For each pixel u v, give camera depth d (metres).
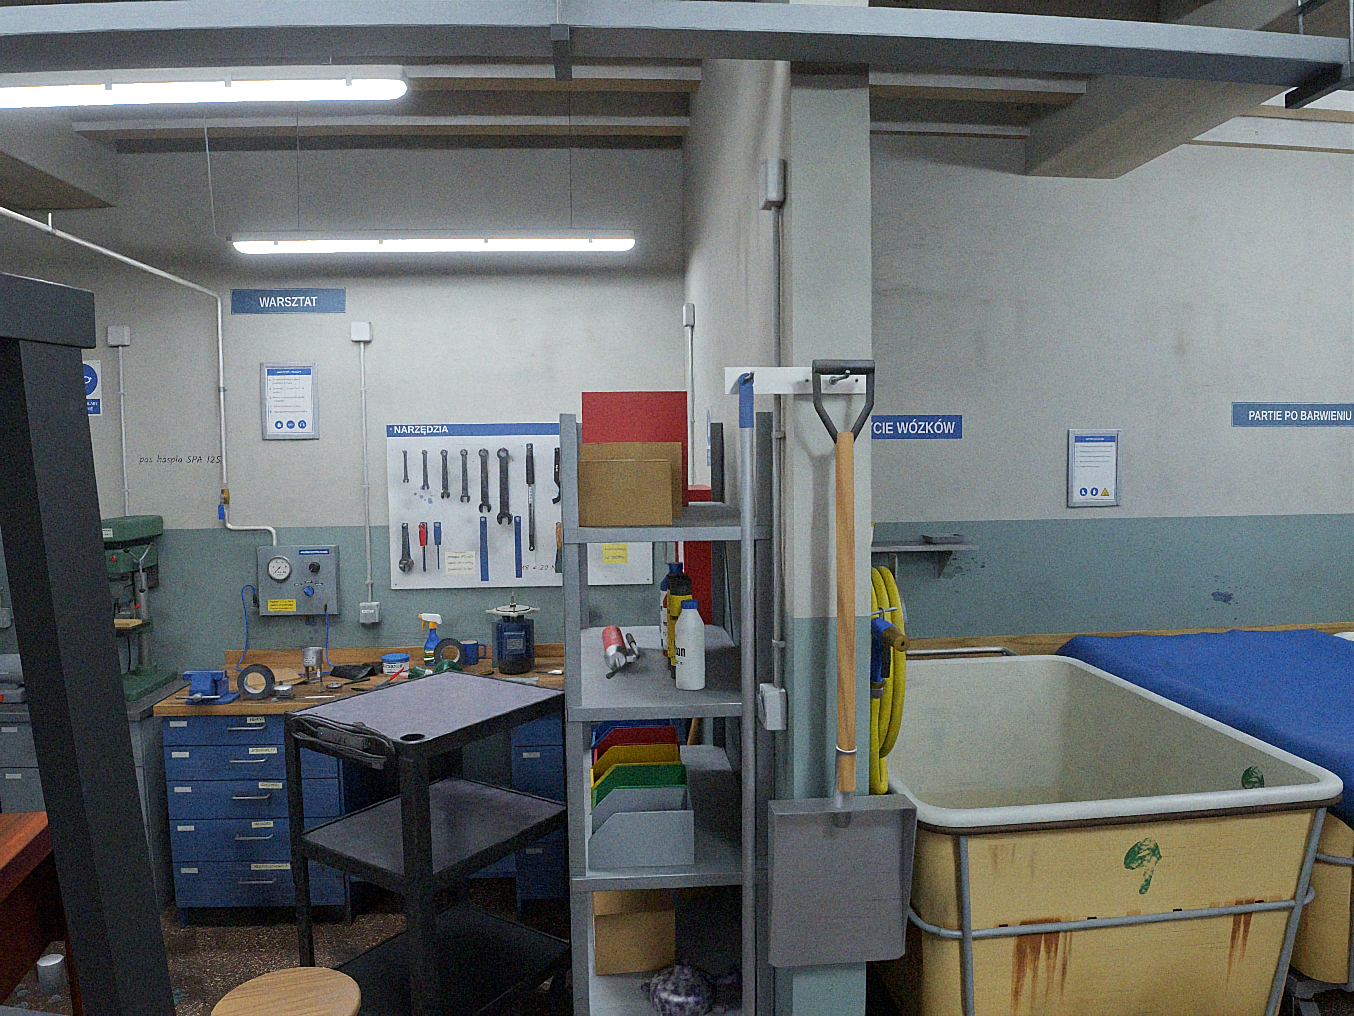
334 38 1.539
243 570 4.038
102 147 3.756
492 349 4.056
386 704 2.833
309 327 3.990
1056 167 3.751
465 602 4.122
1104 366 3.962
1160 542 4.036
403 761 2.437
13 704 3.543
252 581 4.045
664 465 1.995
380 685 3.485
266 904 3.473
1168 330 3.973
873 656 1.879
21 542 0.883
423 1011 2.471
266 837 3.421
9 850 2.438
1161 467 4.013
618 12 1.527
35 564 0.885
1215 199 3.950
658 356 4.113
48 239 3.877
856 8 1.556
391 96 2.458
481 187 4.005
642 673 2.269
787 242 1.781
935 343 3.899
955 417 3.925
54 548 0.893
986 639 3.981
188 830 3.430
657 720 2.844
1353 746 2.393
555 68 1.622
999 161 3.867
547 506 4.108
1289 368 4.029
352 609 4.086
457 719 2.671
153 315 3.935
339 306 3.990
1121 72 1.707
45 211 3.868
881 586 2.153
